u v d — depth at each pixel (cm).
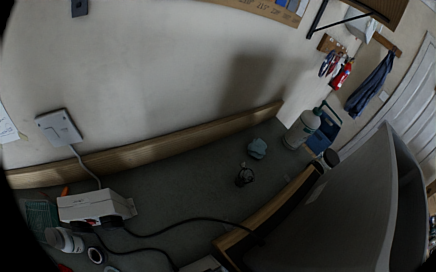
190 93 28.9
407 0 7.4
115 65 15.6
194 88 28.7
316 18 34.6
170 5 15.3
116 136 23.0
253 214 30.1
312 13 33.0
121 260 10.6
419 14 39.5
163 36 17.9
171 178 32.2
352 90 120.8
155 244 18.0
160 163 34.1
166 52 19.9
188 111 32.2
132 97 20.8
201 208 29.0
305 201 25.8
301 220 18.1
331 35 49.5
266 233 22.2
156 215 23.6
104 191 15.4
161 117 28.2
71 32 8.1
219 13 20.5
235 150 45.8
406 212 7.9
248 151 46.0
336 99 137.2
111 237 13.8
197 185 33.4
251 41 28.8
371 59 97.9
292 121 110.0
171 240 20.3
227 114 43.4
